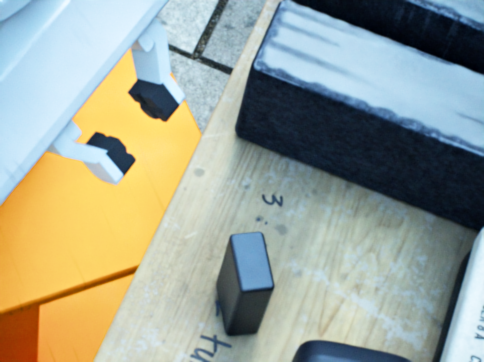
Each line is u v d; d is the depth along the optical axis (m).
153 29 0.609
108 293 1.509
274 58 0.825
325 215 0.868
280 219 0.862
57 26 0.567
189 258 0.840
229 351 0.812
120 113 1.090
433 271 0.859
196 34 1.723
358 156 0.855
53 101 0.572
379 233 0.867
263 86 0.831
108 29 0.583
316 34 0.839
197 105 1.668
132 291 0.823
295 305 0.834
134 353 0.803
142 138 1.081
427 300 0.848
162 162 1.072
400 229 0.871
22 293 1.000
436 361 0.803
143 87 0.626
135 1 0.590
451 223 0.878
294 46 0.832
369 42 0.840
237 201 0.865
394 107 0.818
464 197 0.850
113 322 0.813
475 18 0.861
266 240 0.853
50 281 1.008
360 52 0.835
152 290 0.825
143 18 0.595
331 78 0.822
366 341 0.828
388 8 0.876
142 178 1.063
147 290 0.825
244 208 0.863
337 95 0.818
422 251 0.865
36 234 1.026
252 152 0.884
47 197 1.043
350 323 0.833
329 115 0.831
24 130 0.566
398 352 0.828
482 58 0.880
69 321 1.486
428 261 0.862
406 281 0.853
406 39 0.893
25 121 0.565
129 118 1.088
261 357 0.813
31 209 1.036
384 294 0.846
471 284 0.790
